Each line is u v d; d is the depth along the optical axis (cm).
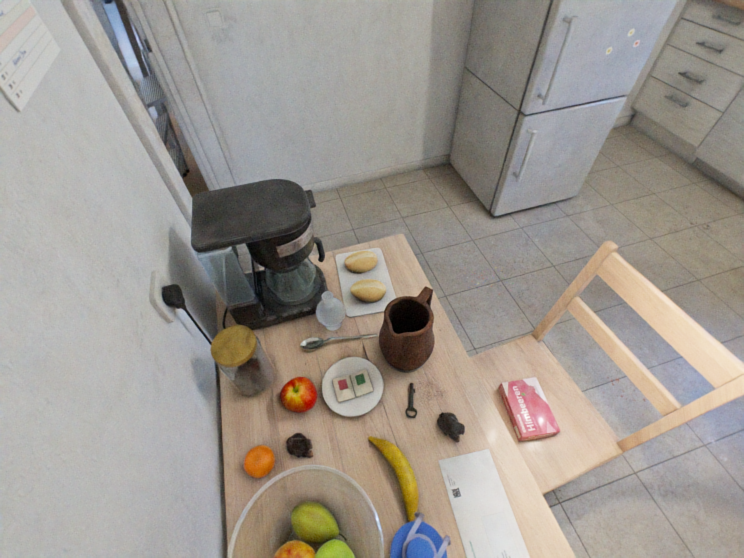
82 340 44.2
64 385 39.4
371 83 208.5
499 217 229.3
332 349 91.6
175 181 94.3
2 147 39.4
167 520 52.3
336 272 107.6
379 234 223.7
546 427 101.5
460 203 239.2
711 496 131.8
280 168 231.7
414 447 76.4
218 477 75.2
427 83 218.5
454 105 234.9
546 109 174.4
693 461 139.1
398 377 86.3
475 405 81.4
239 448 77.6
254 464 71.5
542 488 96.2
